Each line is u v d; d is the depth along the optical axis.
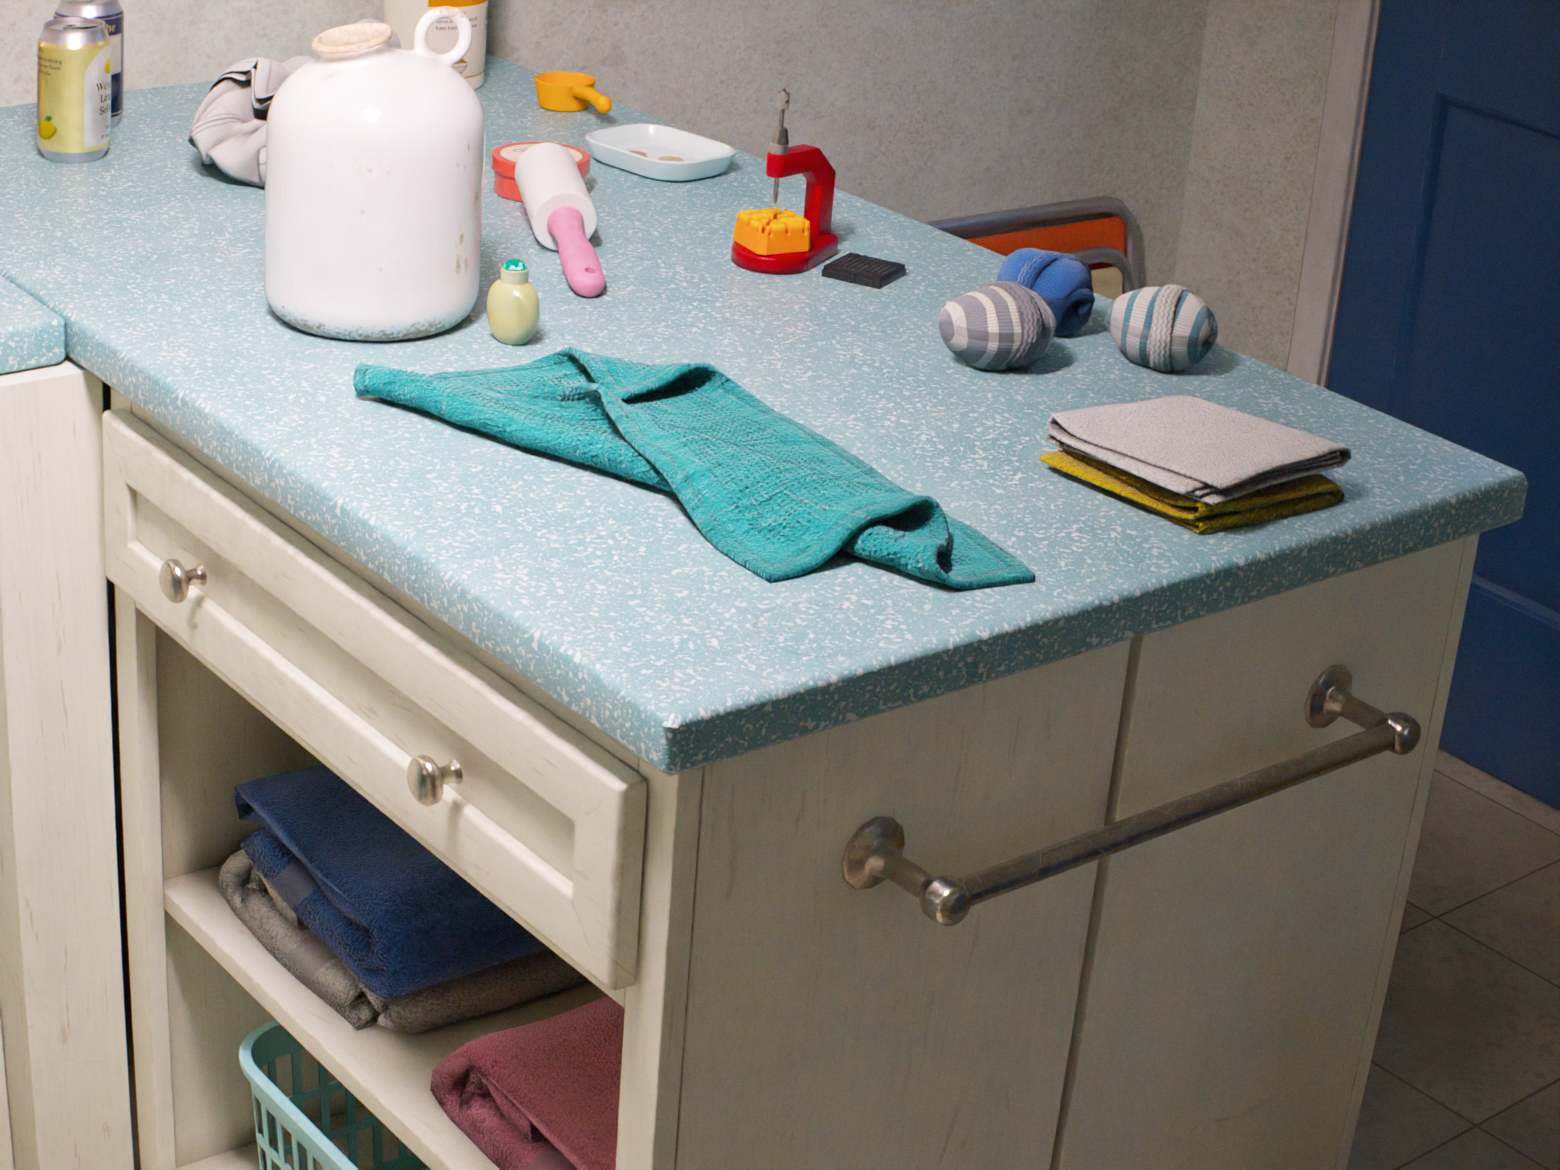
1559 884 3.153
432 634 1.617
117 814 2.882
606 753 1.493
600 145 2.385
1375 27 3.299
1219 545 1.677
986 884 1.535
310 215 1.865
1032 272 2.018
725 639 1.495
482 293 2.032
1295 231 3.463
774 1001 1.566
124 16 2.539
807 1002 1.585
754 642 1.494
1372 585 1.800
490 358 1.897
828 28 3.106
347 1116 2.196
